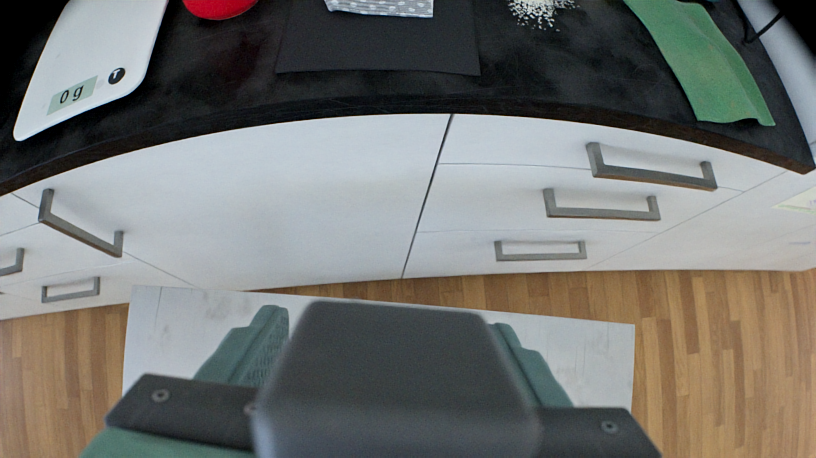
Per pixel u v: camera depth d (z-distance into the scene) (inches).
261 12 11.15
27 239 17.00
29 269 21.98
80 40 9.75
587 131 14.74
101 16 9.92
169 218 19.63
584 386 17.30
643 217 21.34
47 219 12.91
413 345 2.29
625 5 12.75
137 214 18.17
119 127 10.34
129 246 22.56
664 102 12.24
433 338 2.41
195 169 15.12
